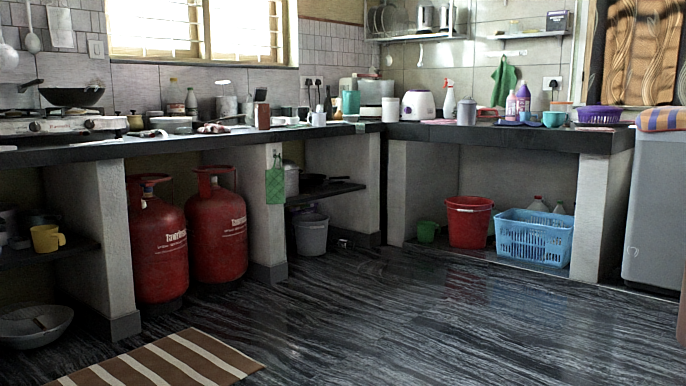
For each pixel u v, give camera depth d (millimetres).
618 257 2926
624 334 2202
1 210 2040
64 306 2281
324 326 2288
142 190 2485
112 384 1836
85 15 2463
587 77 3195
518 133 2769
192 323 2323
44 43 2348
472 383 1839
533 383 1838
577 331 2231
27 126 1924
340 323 2318
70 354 2054
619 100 3055
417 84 3993
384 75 4184
